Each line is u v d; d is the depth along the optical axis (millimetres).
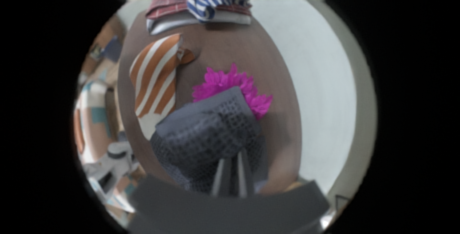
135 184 418
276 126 190
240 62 157
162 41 63
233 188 77
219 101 76
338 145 109
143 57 61
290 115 213
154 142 94
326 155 160
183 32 114
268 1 91
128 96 87
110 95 460
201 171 88
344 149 79
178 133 58
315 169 207
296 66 205
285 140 207
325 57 92
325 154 165
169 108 112
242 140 77
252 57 167
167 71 95
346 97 69
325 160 161
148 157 102
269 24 183
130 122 90
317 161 202
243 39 161
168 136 54
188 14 90
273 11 121
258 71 172
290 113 213
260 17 185
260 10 154
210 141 57
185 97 126
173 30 105
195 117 66
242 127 85
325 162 159
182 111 70
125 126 85
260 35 183
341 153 90
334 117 127
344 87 68
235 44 153
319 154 195
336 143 119
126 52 68
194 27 121
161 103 109
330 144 146
